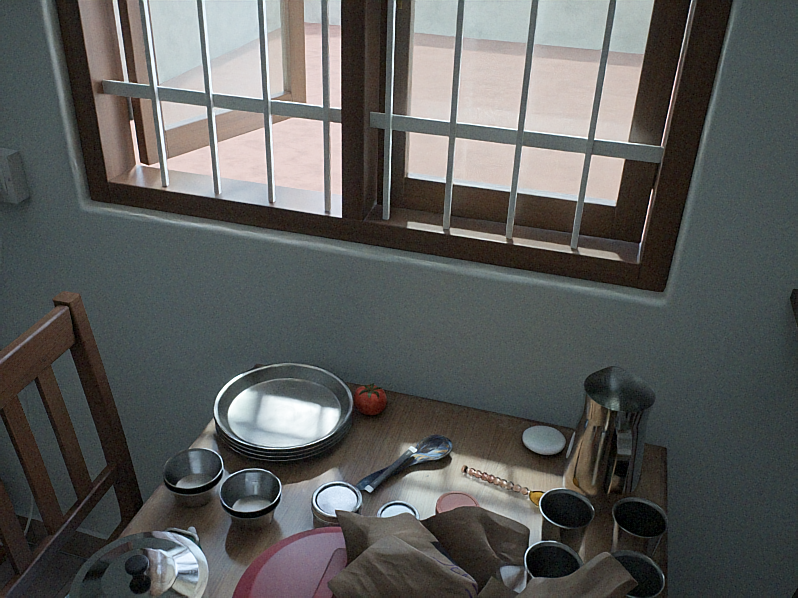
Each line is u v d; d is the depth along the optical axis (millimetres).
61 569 1977
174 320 1536
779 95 1036
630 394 1171
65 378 1710
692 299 1207
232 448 1243
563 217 1308
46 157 1435
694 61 1074
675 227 1192
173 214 1450
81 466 1393
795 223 1109
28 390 1765
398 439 1306
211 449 1271
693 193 1135
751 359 1227
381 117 1276
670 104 1193
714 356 1242
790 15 988
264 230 1404
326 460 1257
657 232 1204
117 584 942
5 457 1910
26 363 1240
